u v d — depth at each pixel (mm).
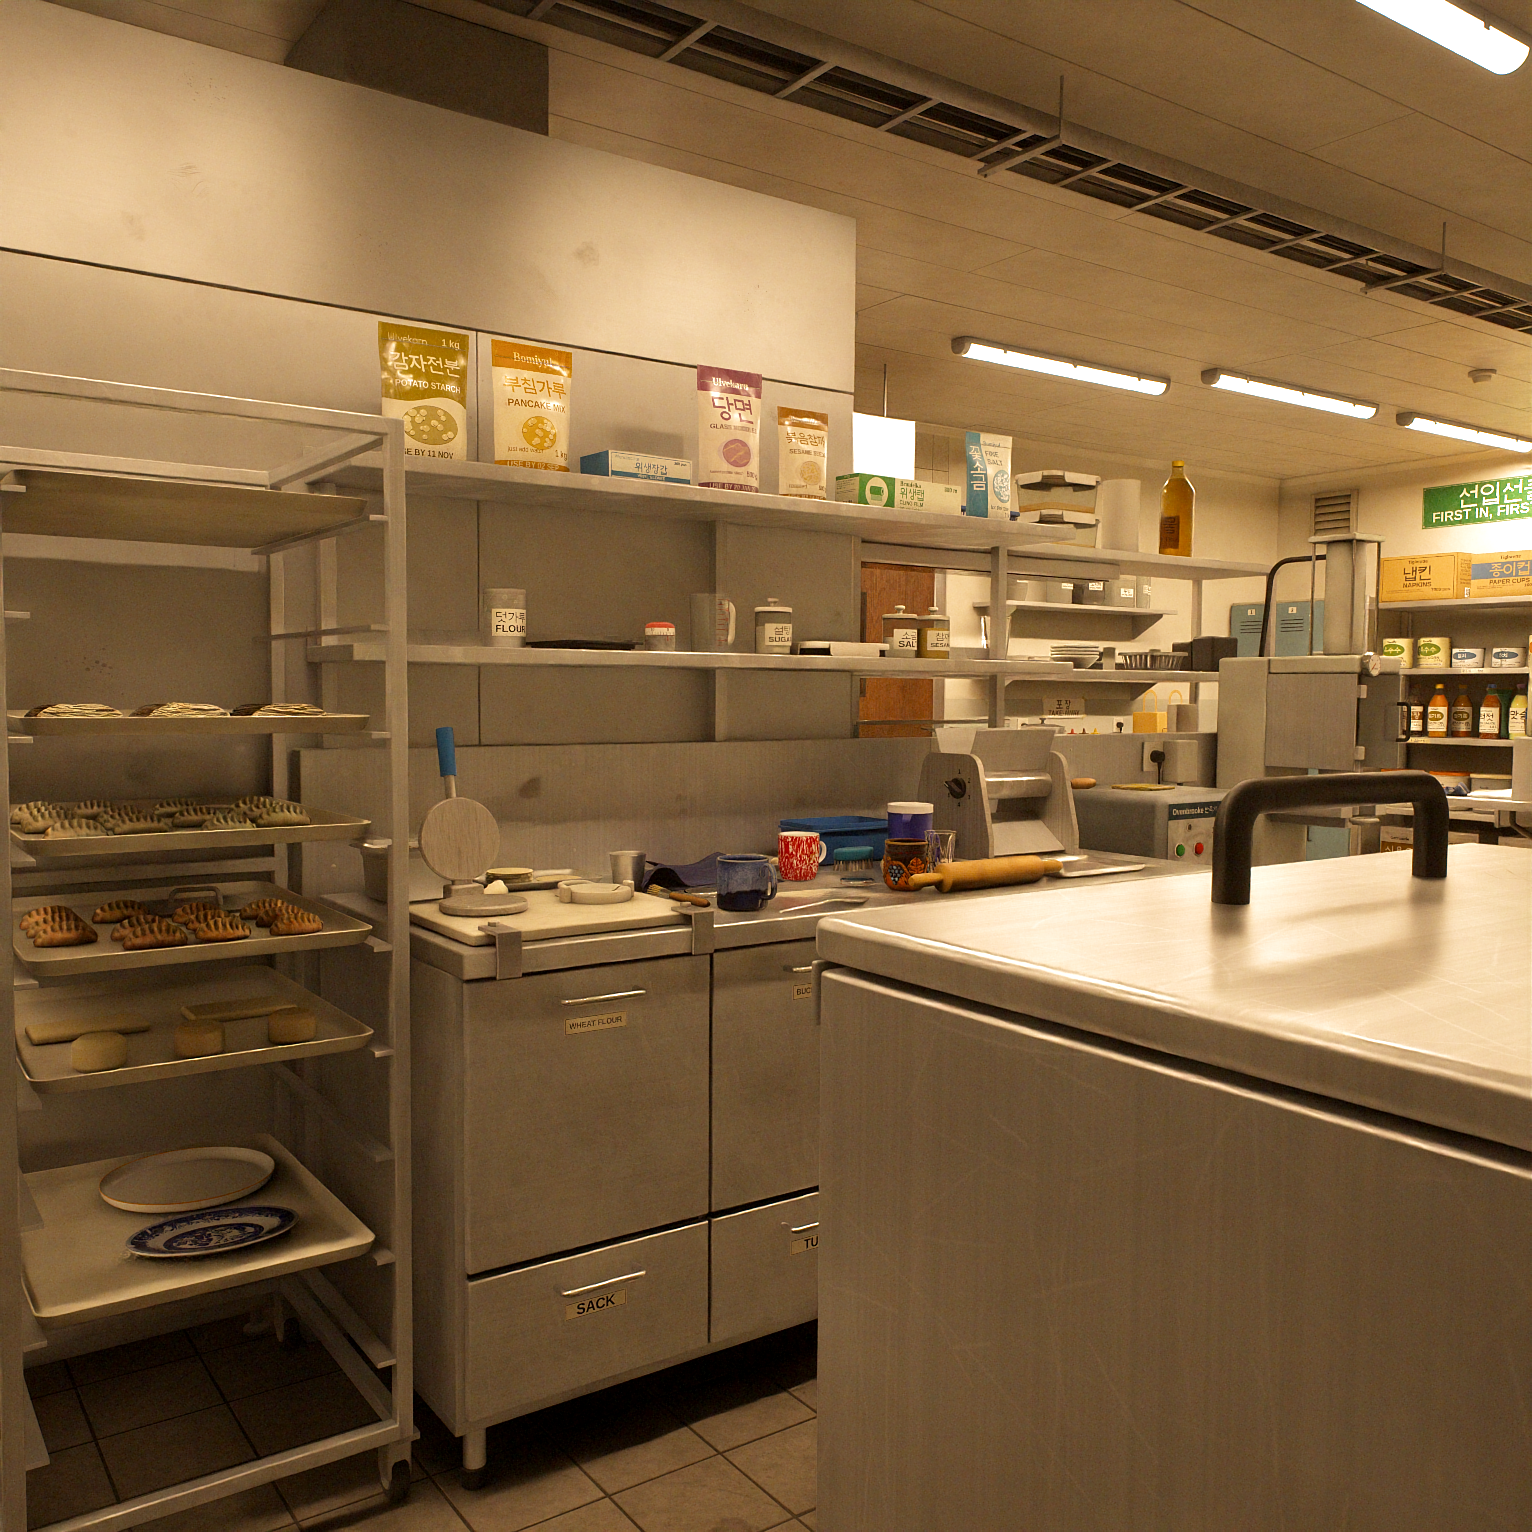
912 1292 377
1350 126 3278
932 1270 369
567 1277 2110
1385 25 2785
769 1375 2451
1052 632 7557
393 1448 2045
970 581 7178
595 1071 2119
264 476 2429
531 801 2761
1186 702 8262
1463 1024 279
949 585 7094
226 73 2413
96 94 2297
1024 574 3786
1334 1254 271
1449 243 4120
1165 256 4255
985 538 3321
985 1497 355
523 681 2804
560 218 2796
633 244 2897
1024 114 2981
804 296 3161
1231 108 3180
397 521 1946
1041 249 4197
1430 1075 254
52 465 2237
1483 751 7669
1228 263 4320
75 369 2300
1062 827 3140
